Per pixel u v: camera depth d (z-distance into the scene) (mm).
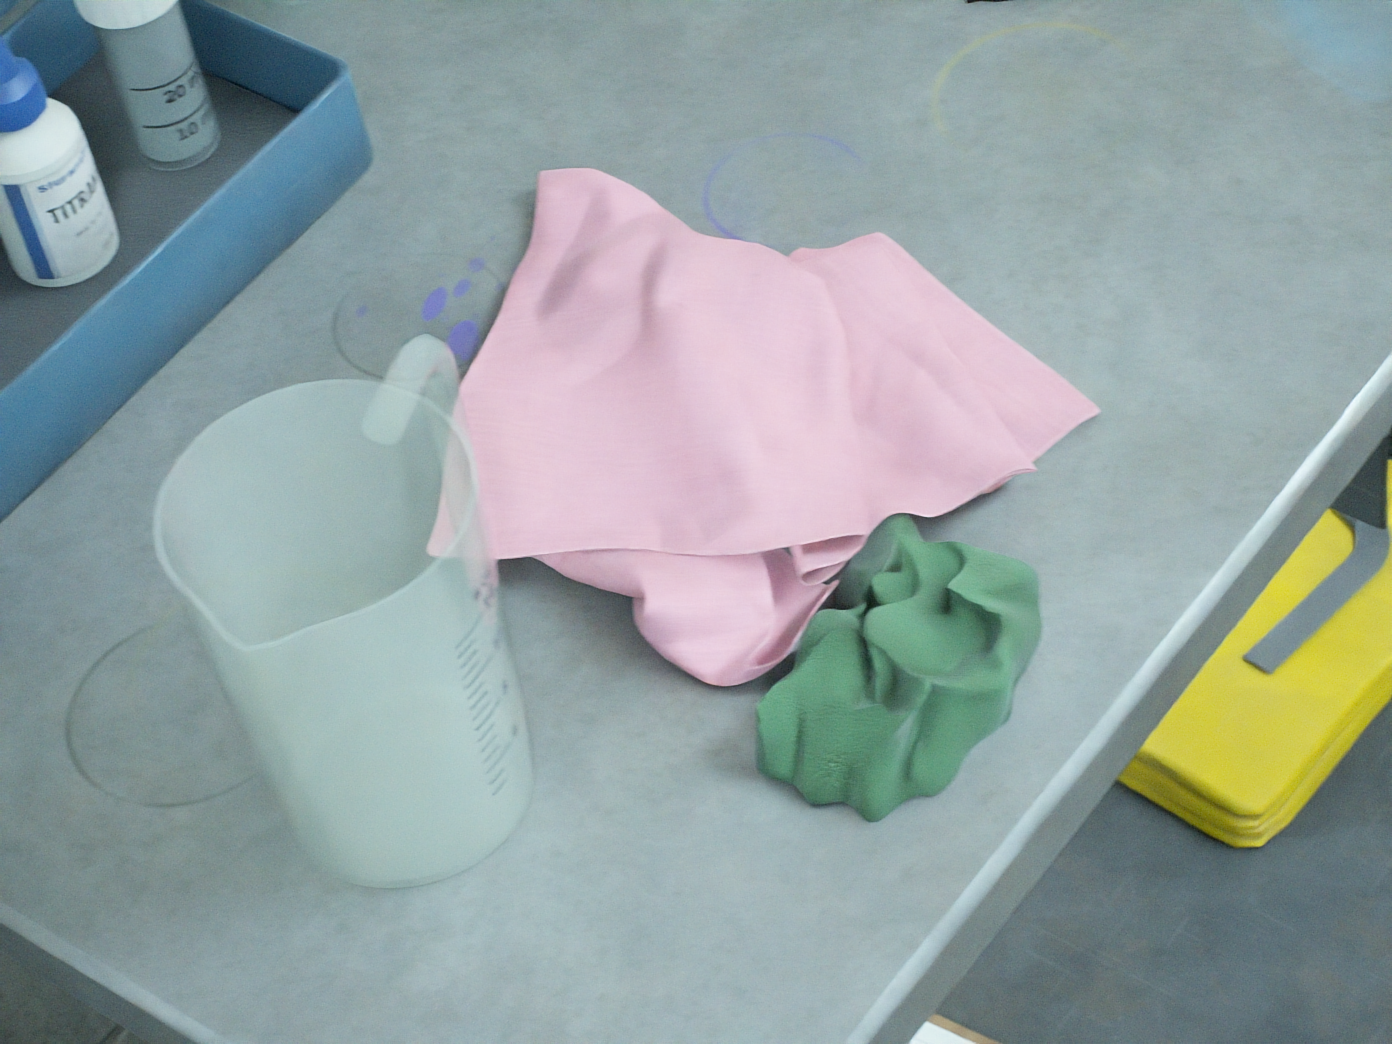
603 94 1250
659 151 1227
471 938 1023
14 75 1150
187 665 1104
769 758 1039
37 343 1189
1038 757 1038
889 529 1079
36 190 1169
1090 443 1115
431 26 1286
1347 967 1776
